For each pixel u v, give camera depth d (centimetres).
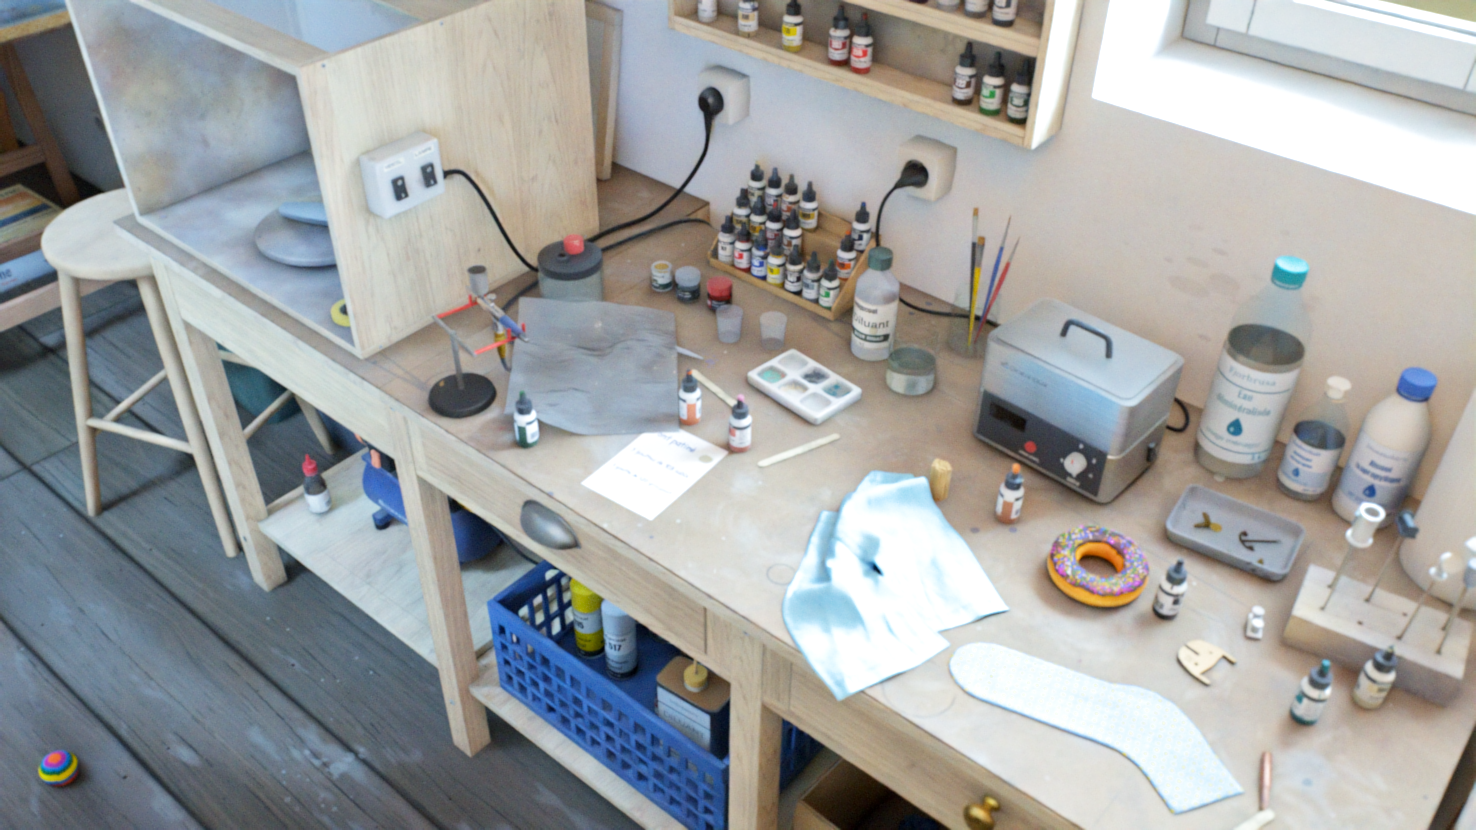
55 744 212.3
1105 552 134.7
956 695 121.7
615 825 201.1
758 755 147.4
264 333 182.7
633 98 199.2
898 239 177.4
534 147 172.8
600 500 143.2
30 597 238.7
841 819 174.5
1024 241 163.6
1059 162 154.7
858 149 174.3
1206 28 159.3
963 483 146.2
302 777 207.6
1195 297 151.4
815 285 173.2
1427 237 130.5
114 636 231.3
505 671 196.7
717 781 168.5
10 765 208.9
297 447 274.6
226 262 180.6
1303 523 141.4
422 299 168.1
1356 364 142.2
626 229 191.7
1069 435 140.7
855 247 173.4
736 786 154.5
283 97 201.6
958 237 170.3
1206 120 143.0
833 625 127.8
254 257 181.8
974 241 161.6
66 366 297.1
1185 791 113.1
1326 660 125.6
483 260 174.0
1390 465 134.9
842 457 149.7
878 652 125.4
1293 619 125.1
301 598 239.2
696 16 176.9
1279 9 150.1
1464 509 126.1
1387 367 140.0
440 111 157.4
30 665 225.6
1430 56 142.0
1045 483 146.4
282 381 186.9
